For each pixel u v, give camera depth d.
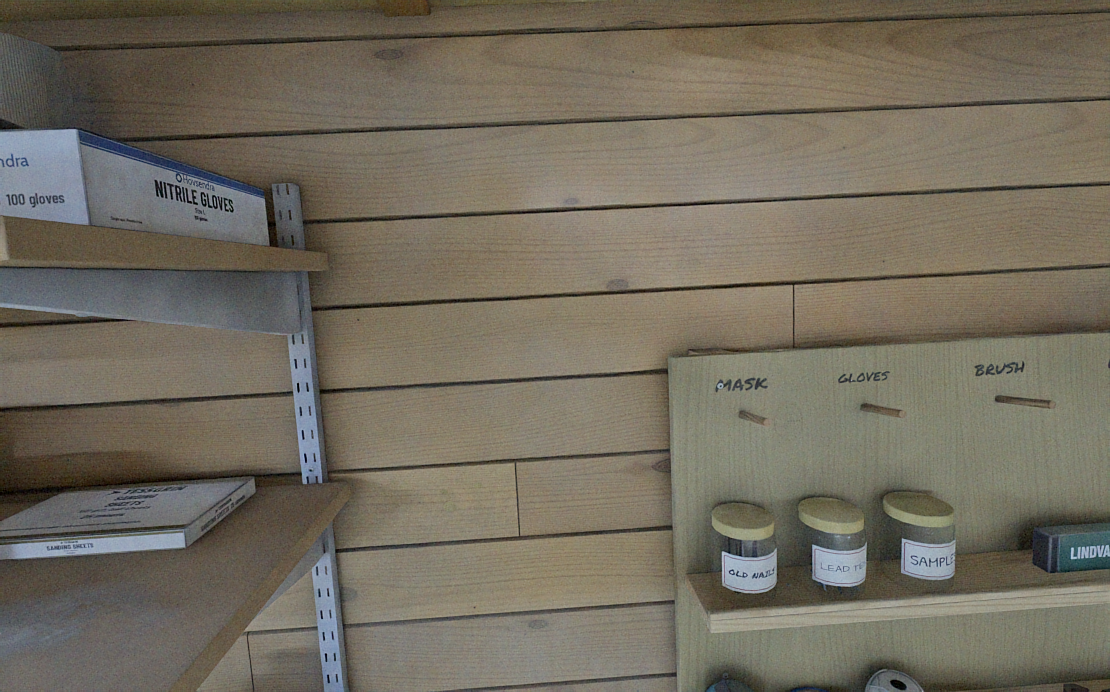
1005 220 0.720
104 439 0.703
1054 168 0.715
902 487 0.687
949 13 0.690
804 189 0.705
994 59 0.697
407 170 0.683
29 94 0.560
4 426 0.696
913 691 0.654
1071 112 0.708
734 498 0.679
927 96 0.699
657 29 0.677
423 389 0.713
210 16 0.654
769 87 0.690
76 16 0.643
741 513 0.639
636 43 0.678
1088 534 0.643
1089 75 0.704
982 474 0.689
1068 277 0.732
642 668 0.767
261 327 0.577
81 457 0.704
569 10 0.670
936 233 0.718
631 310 0.713
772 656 0.704
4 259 0.255
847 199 0.709
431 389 0.713
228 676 0.744
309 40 0.666
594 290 0.708
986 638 0.714
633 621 0.759
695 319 0.717
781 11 0.680
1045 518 0.699
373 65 0.668
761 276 0.715
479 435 0.722
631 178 0.695
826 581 0.616
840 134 0.700
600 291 0.711
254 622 0.737
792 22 0.687
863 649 0.708
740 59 0.685
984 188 0.718
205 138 0.673
